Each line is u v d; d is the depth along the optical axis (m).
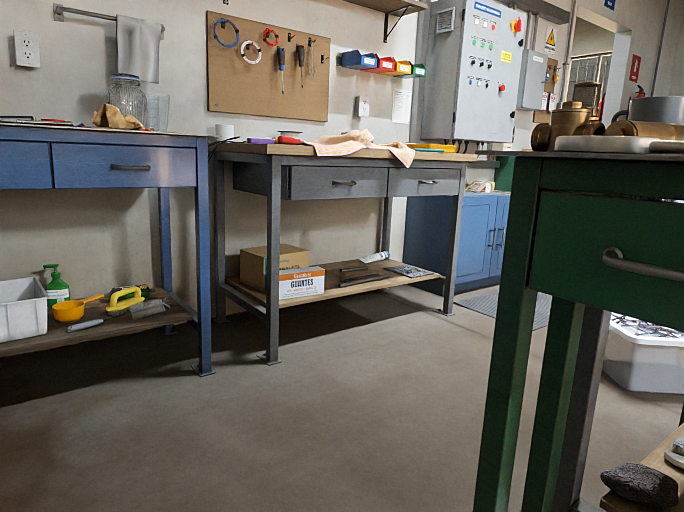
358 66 2.366
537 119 3.621
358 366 1.823
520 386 0.644
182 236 2.098
